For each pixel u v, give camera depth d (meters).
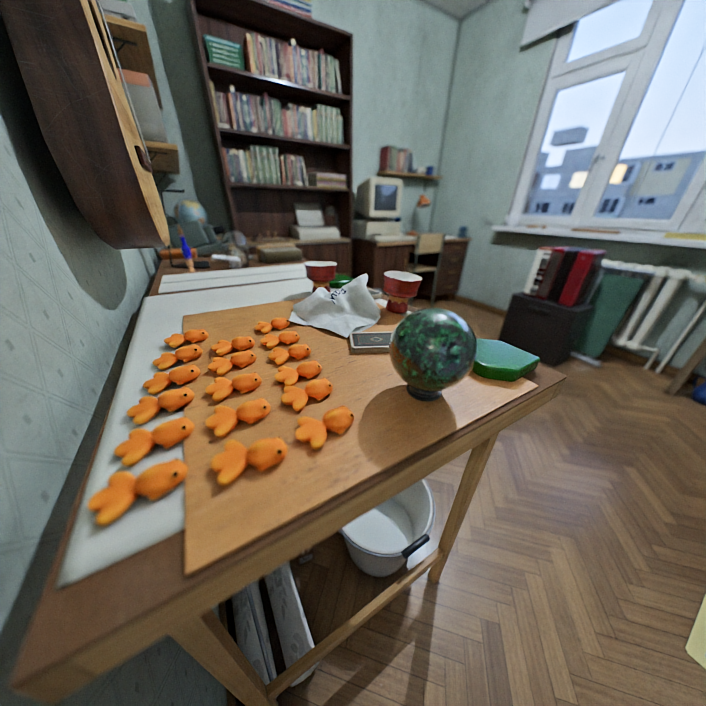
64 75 0.349
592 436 1.319
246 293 0.704
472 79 2.484
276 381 0.350
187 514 0.198
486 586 0.785
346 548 0.865
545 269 1.816
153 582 0.165
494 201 2.578
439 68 2.549
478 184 2.675
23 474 0.221
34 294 0.299
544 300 1.879
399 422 0.288
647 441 1.297
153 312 0.569
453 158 2.842
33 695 0.137
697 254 1.609
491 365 0.357
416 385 0.287
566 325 1.758
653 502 1.023
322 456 0.247
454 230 3.046
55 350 0.309
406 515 0.896
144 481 0.207
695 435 1.338
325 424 0.268
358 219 2.803
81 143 0.360
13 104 0.366
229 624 0.677
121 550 0.179
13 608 0.184
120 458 0.243
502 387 0.348
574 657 0.663
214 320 0.530
